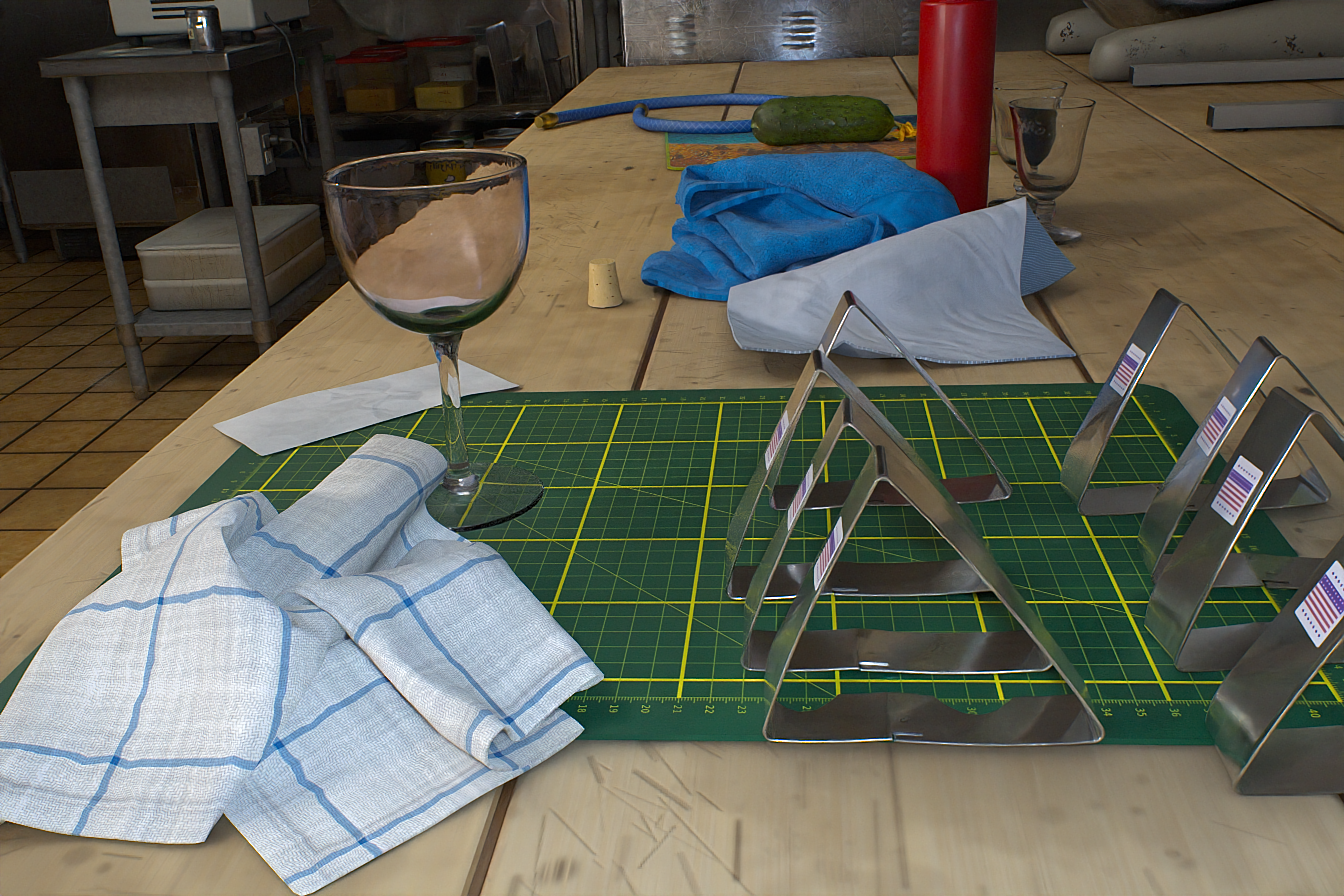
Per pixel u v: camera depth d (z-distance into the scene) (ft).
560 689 1.315
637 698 1.344
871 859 1.118
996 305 2.525
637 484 1.844
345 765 1.257
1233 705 1.192
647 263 2.815
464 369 2.369
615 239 3.265
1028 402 2.066
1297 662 1.123
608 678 1.382
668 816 1.184
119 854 1.171
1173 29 5.302
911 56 6.644
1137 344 1.653
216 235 10.936
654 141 4.605
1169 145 4.073
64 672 1.312
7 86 14.459
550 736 1.280
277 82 11.099
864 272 2.502
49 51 14.272
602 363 2.376
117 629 1.327
